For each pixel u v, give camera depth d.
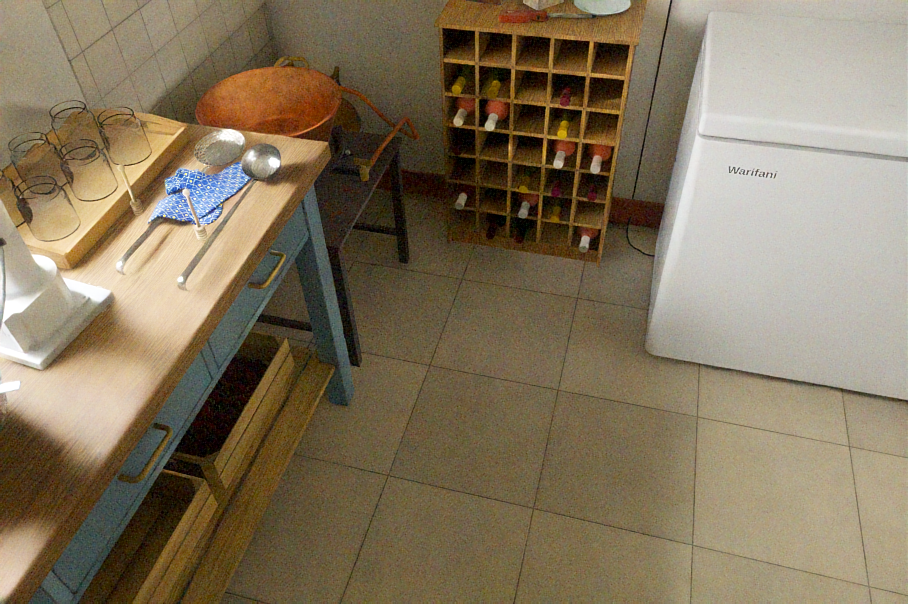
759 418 2.078
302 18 2.481
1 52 1.506
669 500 1.904
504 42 2.206
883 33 1.867
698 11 2.128
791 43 1.847
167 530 1.673
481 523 1.872
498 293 2.467
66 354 1.171
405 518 1.888
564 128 2.163
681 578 1.758
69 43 1.663
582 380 2.192
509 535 1.847
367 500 1.928
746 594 1.727
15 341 1.129
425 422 2.100
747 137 1.634
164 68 2.001
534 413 2.111
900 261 1.756
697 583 1.749
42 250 1.296
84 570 1.096
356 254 2.630
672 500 1.904
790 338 2.012
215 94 2.022
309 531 1.871
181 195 1.432
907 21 2.007
